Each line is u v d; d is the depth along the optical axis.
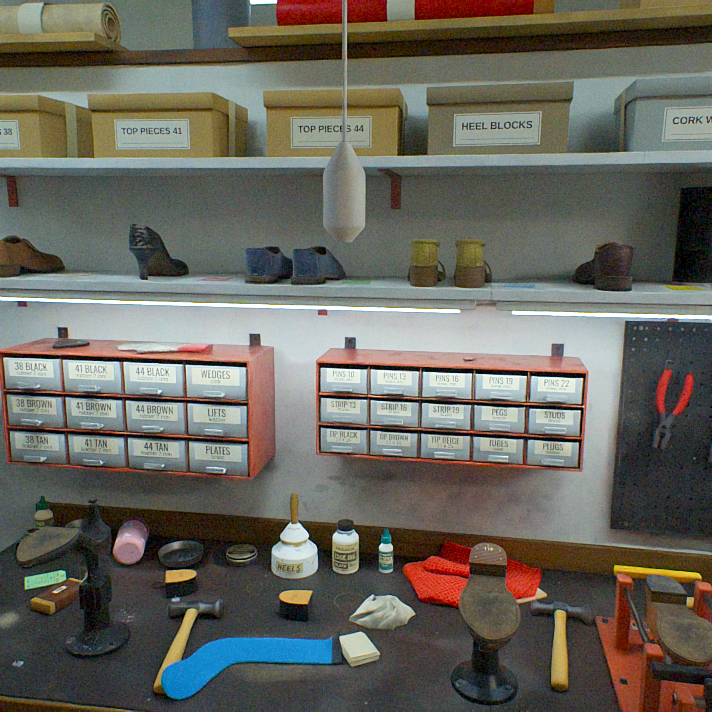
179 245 1.820
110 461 1.746
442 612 1.587
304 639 1.476
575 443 1.571
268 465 1.889
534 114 1.387
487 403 1.741
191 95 1.494
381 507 1.855
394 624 1.526
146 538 1.871
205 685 1.339
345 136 0.366
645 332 1.641
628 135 1.412
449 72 1.633
